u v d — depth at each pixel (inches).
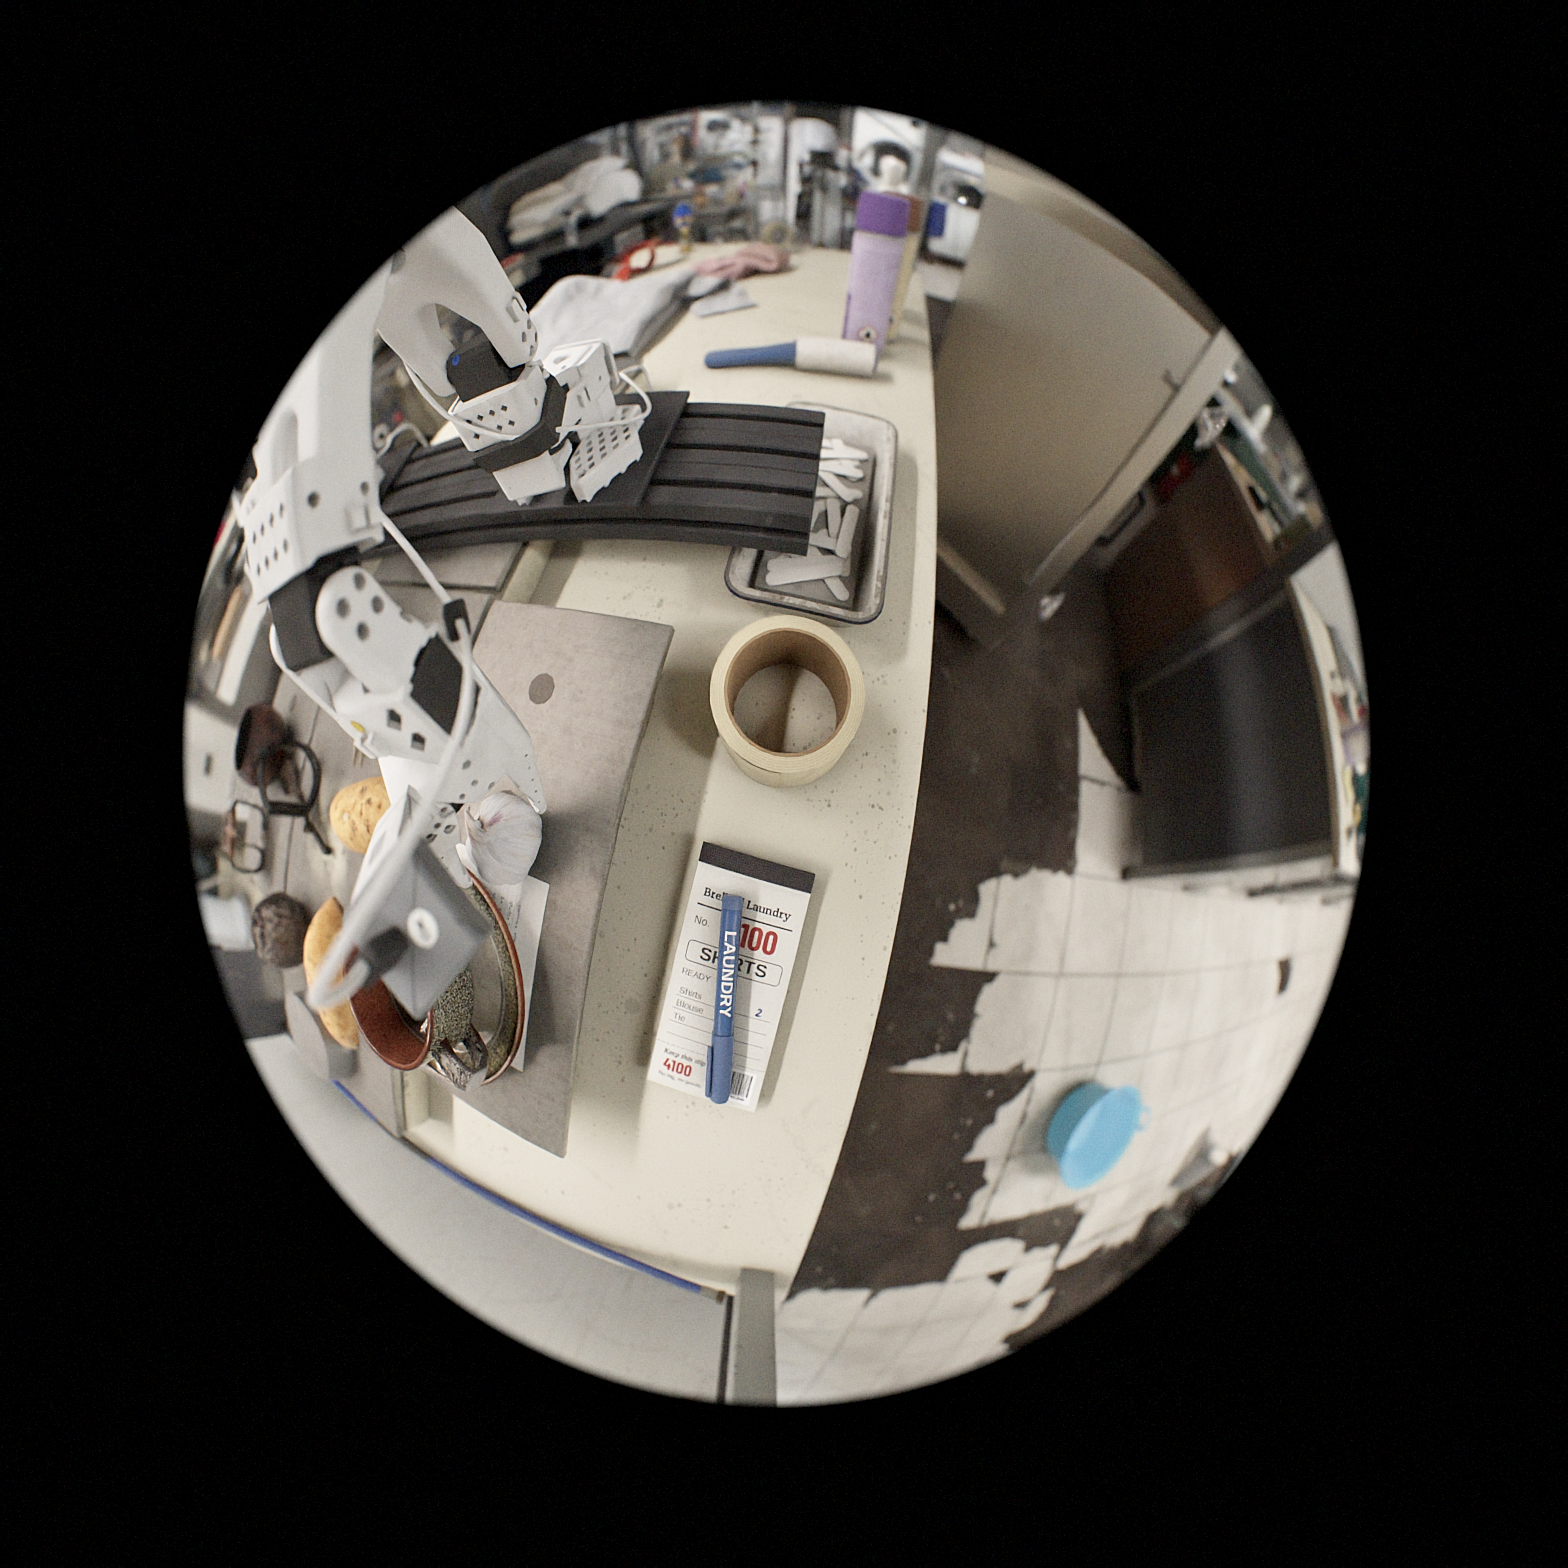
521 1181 8.00
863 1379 21.04
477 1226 7.41
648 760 11.53
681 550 13.24
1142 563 46.35
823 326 17.90
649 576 12.97
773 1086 9.48
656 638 10.26
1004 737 49.39
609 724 9.70
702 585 12.90
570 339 17.06
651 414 10.12
